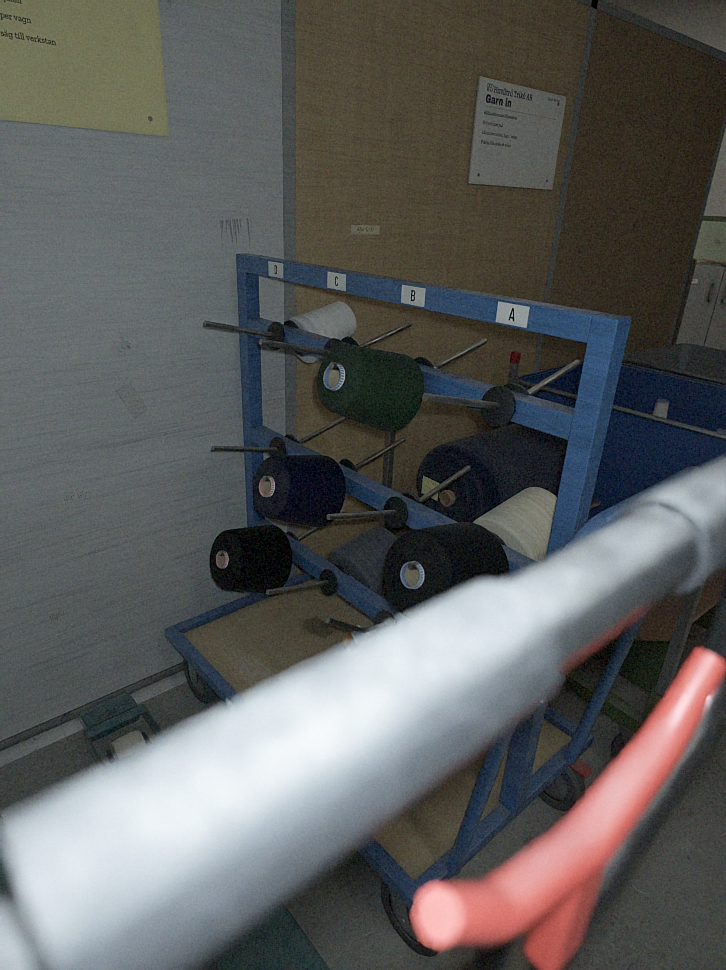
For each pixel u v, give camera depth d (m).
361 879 1.375
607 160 2.446
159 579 1.779
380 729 0.114
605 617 0.162
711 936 1.299
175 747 0.104
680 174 2.832
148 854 0.088
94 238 1.362
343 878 1.375
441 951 1.250
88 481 1.544
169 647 1.888
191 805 0.095
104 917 0.083
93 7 1.211
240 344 1.624
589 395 0.921
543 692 0.142
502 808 1.297
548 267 2.441
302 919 1.294
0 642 1.542
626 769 0.219
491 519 1.190
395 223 1.880
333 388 1.067
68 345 1.404
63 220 1.311
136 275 1.446
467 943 0.152
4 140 1.200
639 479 2.156
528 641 0.140
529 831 1.499
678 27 4.318
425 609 0.143
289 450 1.576
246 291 1.545
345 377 1.061
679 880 1.405
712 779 1.660
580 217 2.462
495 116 1.979
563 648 0.151
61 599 1.607
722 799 1.605
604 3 2.126
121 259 1.413
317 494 1.349
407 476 2.331
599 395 0.910
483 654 0.132
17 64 1.167
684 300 3.268
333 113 1.624
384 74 1.680
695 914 1.338
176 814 0.093
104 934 0.083
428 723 0.119
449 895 0.148
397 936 1.272
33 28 1.164
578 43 2.116
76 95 1.243
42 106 1.214
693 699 0.229
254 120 1.497
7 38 1.144
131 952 0.084
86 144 1.290
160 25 1.301
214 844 0.093
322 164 1.654
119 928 0.084
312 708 0.112
